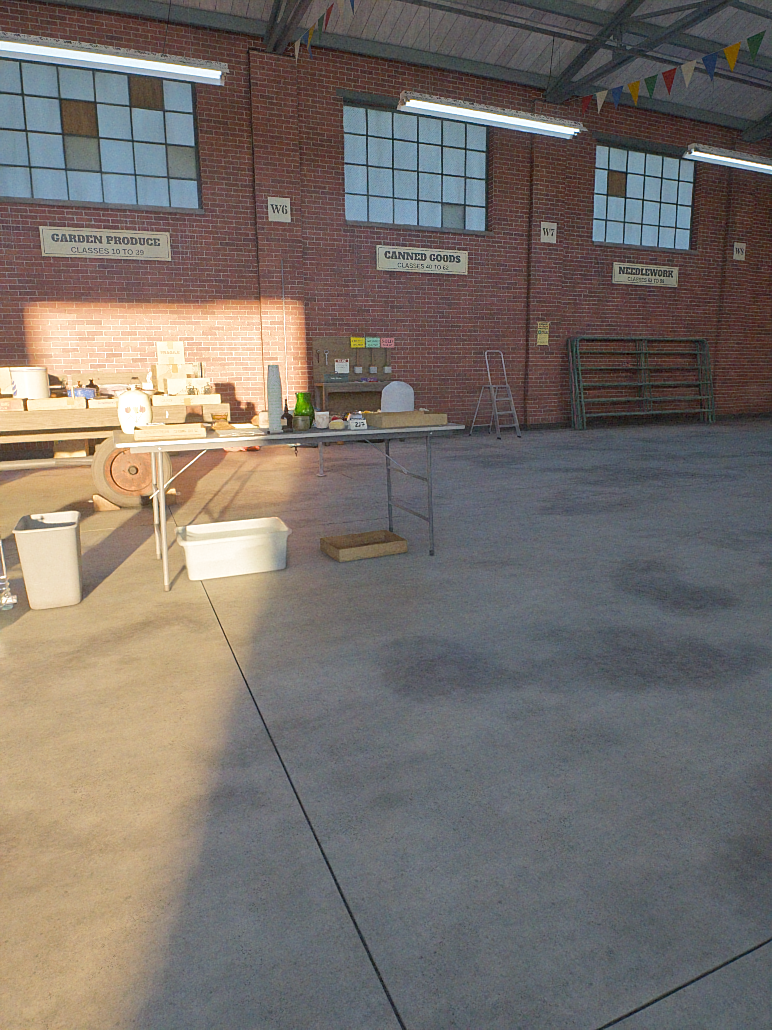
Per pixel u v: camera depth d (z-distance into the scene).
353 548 3.617
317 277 9.038
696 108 10.815
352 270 9.211
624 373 11.494
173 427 3.246
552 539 4.019
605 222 10.908
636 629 2.629
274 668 2.328
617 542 3.931
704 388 11.973
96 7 7.260
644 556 3.635
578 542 3.943
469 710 2.026
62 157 7.694
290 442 3.222
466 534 4.165
